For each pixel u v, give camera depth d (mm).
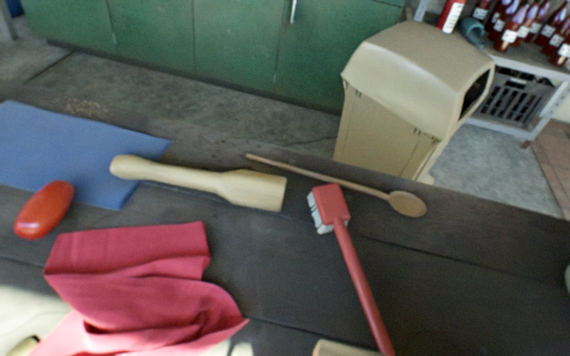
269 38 1631
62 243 436
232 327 402
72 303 381
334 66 1670
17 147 529
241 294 432
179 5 1596
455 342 438
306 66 1693
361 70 1195
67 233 447
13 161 510
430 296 476
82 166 525
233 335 398
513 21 1687
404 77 1109
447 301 476
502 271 531
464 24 1849
